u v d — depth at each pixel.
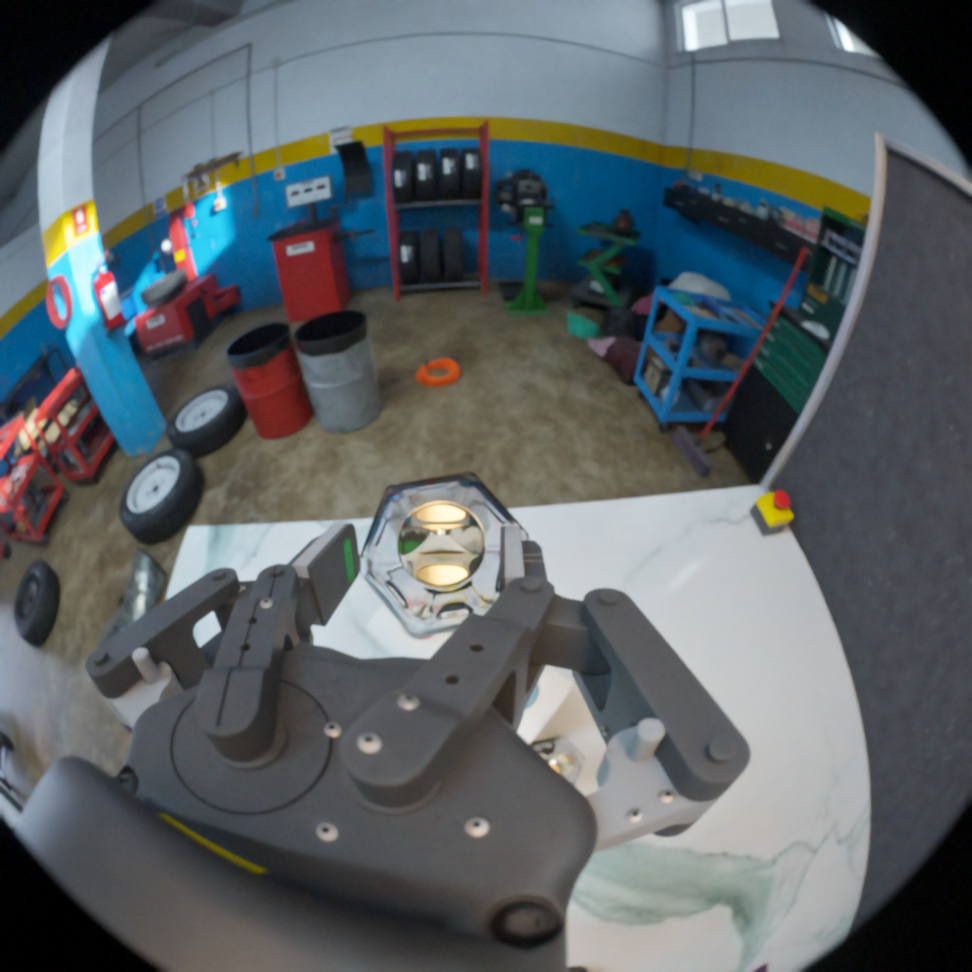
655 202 2.987
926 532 0.264
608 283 2.808
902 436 0.319
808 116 0.681
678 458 1.856
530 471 1.777
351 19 1.122
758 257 1.903
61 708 0.659
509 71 1.897
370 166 2.602
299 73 1.556
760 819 0.269
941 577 0.215
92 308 1.113
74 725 0.643
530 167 2.761
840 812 0.202
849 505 0.464
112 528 1.459
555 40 1.548
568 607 0.091
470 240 3.345
